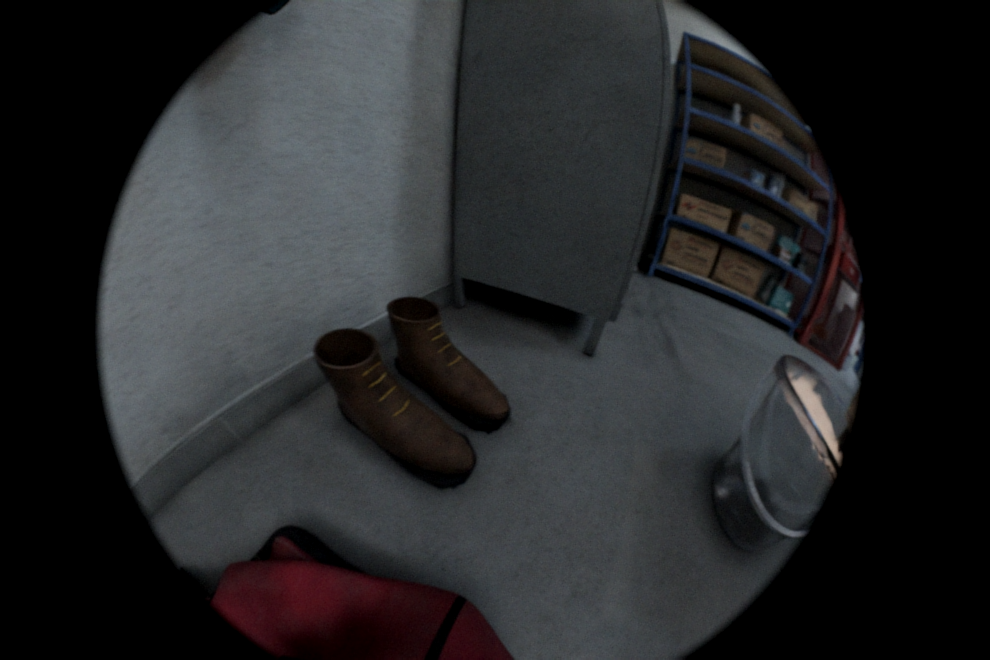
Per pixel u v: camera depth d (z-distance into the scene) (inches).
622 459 13.91
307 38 5.74
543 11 9.51
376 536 9.35
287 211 11.44
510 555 9.17
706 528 8.37
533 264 23.09
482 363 22.36
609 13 7.25
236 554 5.55
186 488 6.79
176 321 6.95
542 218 20.42
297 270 13.55
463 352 23.62
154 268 5.02
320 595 4.71
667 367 22.96
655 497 11.18
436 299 29.01
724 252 44.15
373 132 13.96
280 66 5.91
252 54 3.80
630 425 16.43
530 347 25.04
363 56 9.60
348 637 3.62
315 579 5.12
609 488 12.19
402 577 7.77
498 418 15.49
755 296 46.63
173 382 7.03
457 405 15.96
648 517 10.14
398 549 8.97
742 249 48.25
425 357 16.18
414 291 25.35
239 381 11.45
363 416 12.20
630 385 20.45
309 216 12.90
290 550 6.13
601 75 11.46
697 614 3.69
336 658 2.19
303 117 9.28
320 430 14.37
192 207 6.13
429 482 11.93
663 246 55.34
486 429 15.56
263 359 12.90
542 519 10.84
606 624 5.37
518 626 5.97
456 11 11.74
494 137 18.75
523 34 11.80
